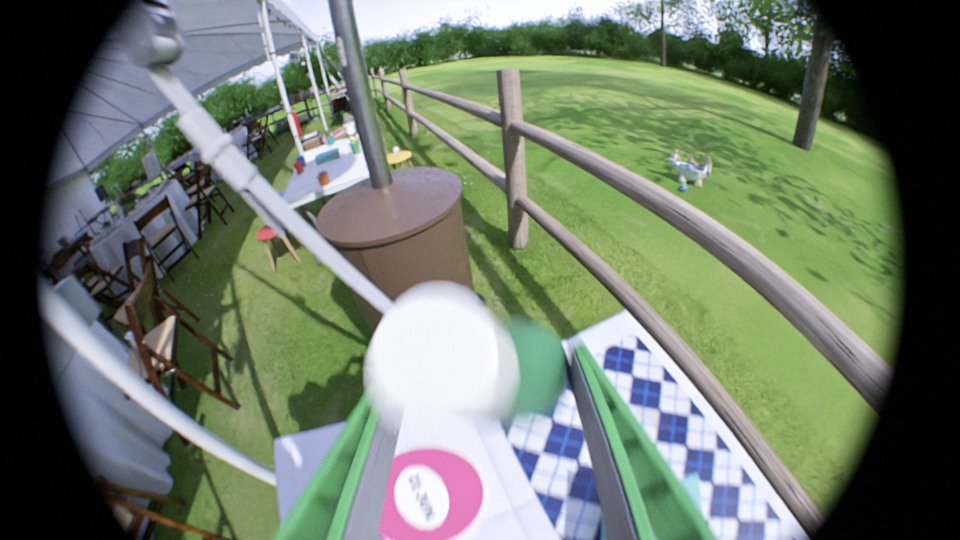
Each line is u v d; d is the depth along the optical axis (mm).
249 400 1207
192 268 2305
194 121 225
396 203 808
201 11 2052
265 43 1952
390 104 6375
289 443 366
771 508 185
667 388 370
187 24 2464
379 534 268
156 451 817
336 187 1659
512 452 346
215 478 861
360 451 69
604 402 78
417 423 61
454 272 933
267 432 1061
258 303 1769
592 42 16800
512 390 84
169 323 1014
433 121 4674
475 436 369
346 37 571
